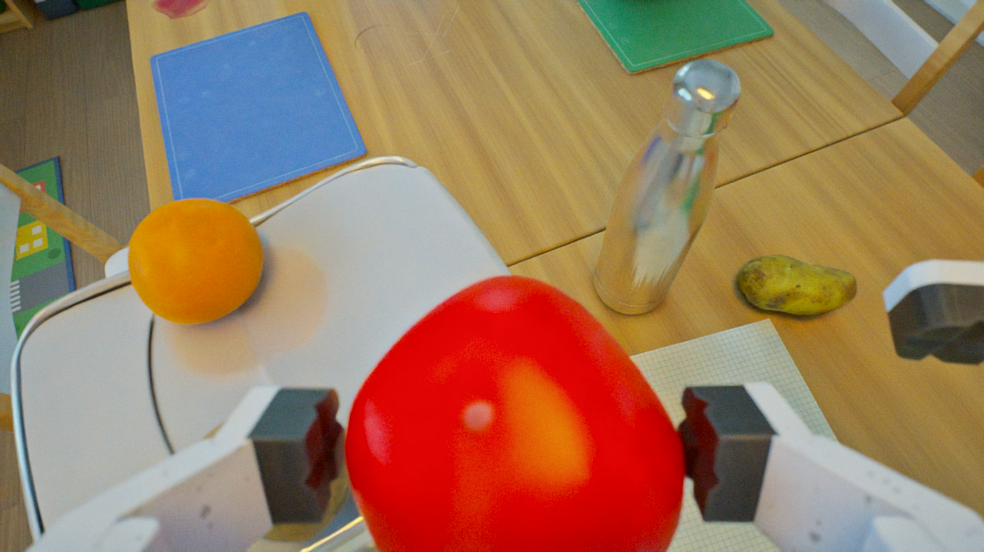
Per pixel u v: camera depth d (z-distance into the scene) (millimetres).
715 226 565
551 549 76
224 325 233
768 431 83
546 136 631
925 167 597
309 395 94
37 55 1887
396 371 90
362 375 212
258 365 225
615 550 77
